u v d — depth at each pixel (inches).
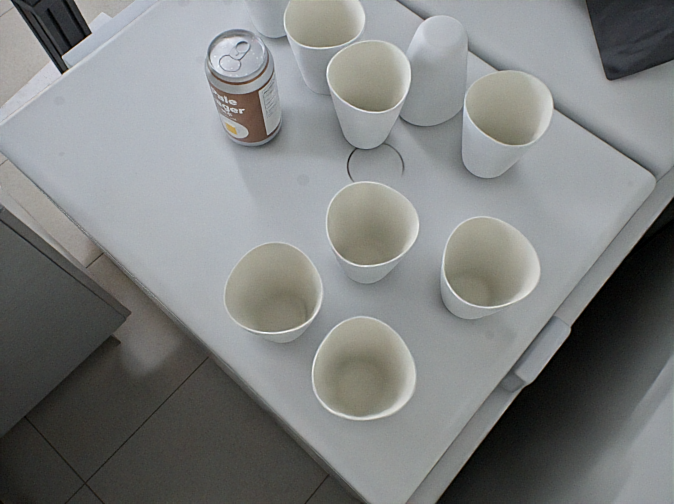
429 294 23.96
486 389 22.74
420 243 24.75
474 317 22.31
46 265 41.23
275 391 22.62
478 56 28.93
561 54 28.14
